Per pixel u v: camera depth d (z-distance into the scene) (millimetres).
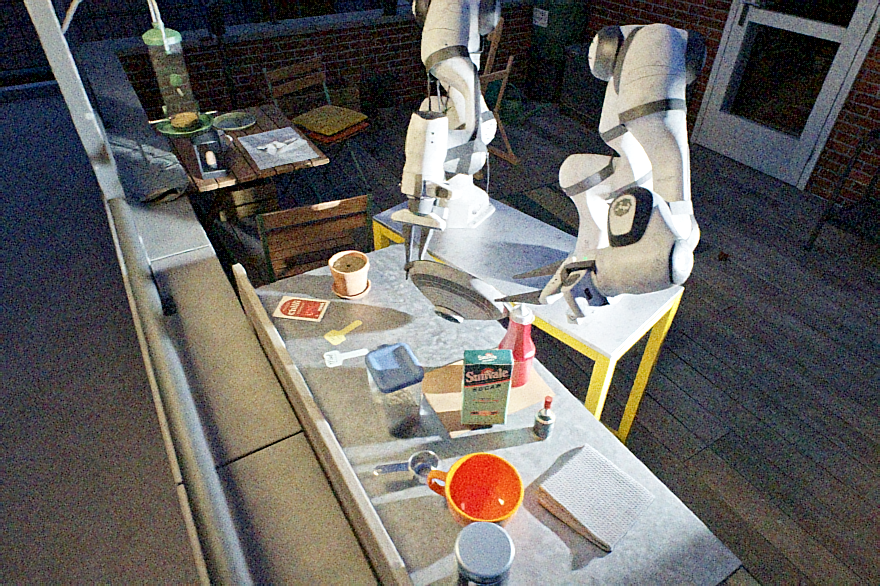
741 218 3508
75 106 1177
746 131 4015
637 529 960
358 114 3348
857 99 3378
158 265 1716
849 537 1871
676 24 4244
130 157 2303
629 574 900
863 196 3260
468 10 1291
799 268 3091
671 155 991
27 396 2304
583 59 4445
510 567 775
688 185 993
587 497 995
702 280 2992
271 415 1268
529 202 3623
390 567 816
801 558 1813
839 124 3504
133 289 1057
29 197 3602
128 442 2133
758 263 3124
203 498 712
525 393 1192
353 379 1224
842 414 2285
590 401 1490
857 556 1820
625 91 973
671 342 2608
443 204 1780
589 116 4553
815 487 2018
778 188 3832
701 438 2181
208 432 1229
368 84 4574
